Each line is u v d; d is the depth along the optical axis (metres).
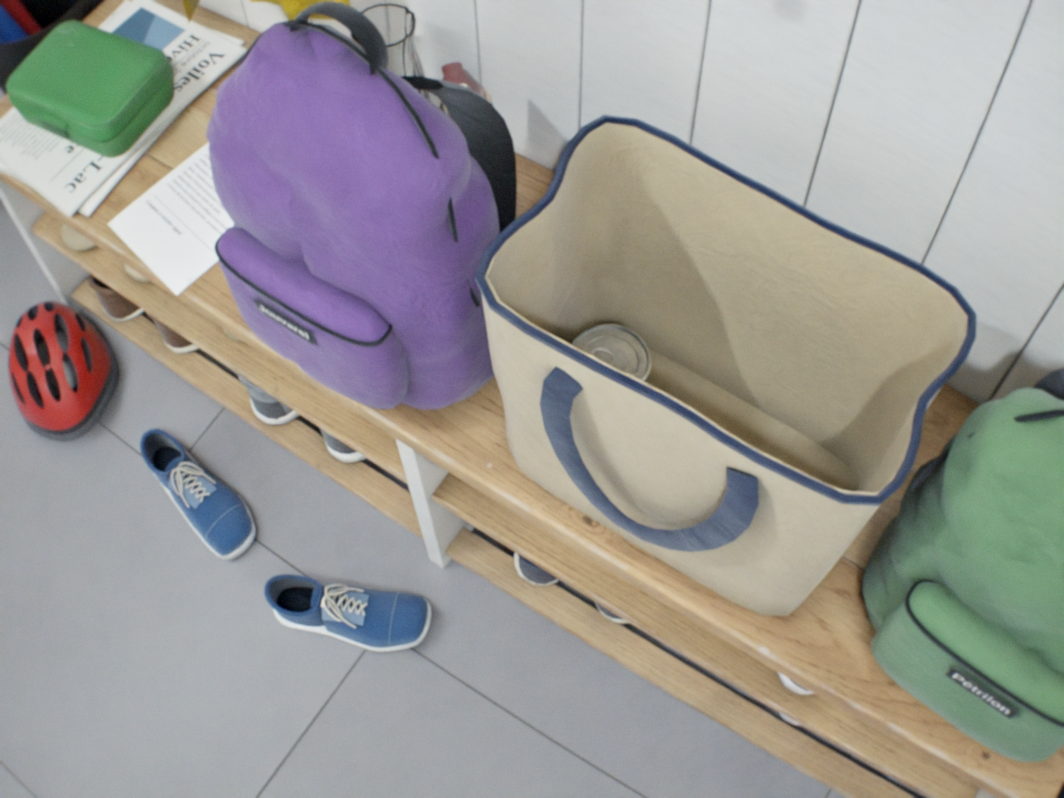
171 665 1.448
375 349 0.955
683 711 1.421
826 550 0.839
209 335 1.407
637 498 0.950
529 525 1.289
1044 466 0.701
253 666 1.450
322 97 0.817
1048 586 0.731
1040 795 0.925
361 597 1.437
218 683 1.438
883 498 0.747
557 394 0.844
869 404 0.985
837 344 0.953
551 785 1.379
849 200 0.999
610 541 1.051
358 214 0.861
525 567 1.414
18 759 1.377
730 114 1.004
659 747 1.399
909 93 0.851
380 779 1.382
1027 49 0.738
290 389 1.371
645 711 1.422
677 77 1.005
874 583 0.955
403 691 1.436
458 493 1.307
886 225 0.994
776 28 0.884
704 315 1.050
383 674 1.446
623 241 1.014
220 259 0.991
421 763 1.392
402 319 0.944
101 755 1.387
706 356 1.093
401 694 1.434
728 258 0.946
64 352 1.547
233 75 0.881
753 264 0.933
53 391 1.641
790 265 0.907
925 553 0.837
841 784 1.322
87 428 1.574
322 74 0.821
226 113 0.884
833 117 0.927
